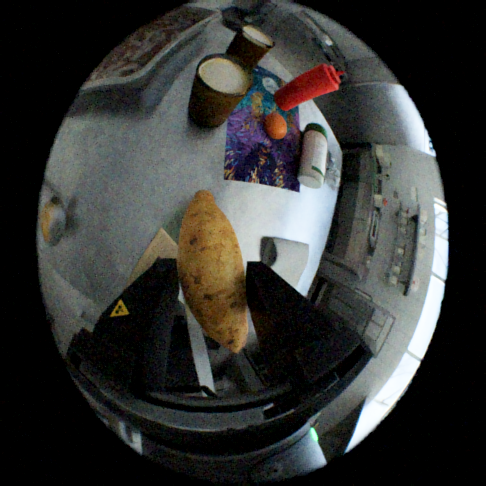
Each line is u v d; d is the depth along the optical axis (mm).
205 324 79
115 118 98
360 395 532
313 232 383
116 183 138
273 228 302
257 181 257
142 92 109
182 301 166
